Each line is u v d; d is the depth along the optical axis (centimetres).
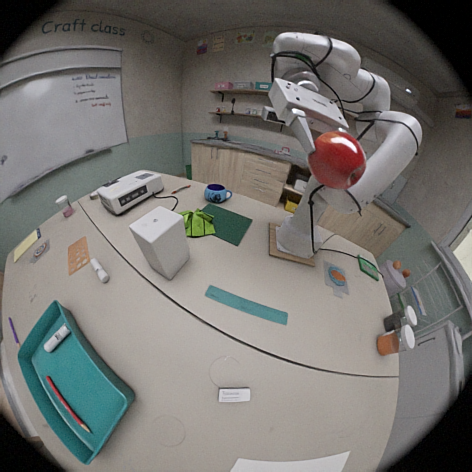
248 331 23.1
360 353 15.9
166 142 199.4
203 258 36.0
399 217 77.7
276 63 10.6
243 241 42.5
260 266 35.9
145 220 23.1
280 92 10.9
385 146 9.5
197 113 179.8
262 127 156.4
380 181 12.4
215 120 177.8
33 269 18.8
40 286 16.9
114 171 141.3
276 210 60.2
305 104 10.6
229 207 57.1
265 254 39.3
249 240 43.2
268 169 146.6
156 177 55.1
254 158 146.1
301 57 7.7
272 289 30.8
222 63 106.6
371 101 9.3
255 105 138.5
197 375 16.1
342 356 16.8
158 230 21.5
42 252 24.7
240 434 7.7
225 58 99.3
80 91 45.1
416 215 61.1
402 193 86.1
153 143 177.3
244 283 31.6
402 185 83.0
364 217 111.3
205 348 20.0
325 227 150.0
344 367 14.7
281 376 16.1
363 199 15.6
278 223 52.3
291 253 38.7
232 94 138.7
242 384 15.3
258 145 173.3
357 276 34.4
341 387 11.4
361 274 35.1
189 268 33.2
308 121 12.5
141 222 22.6
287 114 12.0
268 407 11.6
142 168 183.1
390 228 93.2
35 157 39.9
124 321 20.6
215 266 34.6
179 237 26.8
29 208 50.2
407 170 68.3
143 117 135.7
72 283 22.4
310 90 11.2
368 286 30.9
